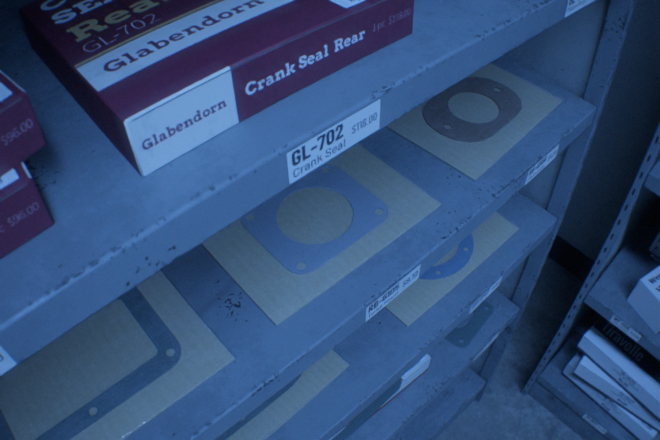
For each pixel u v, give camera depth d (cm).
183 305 51.0
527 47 76.4
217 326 49.8
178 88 28.5
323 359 71.6
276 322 49.7
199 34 32.3
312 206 59.2
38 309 24.4
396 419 93.6
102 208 28.3
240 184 30.1
